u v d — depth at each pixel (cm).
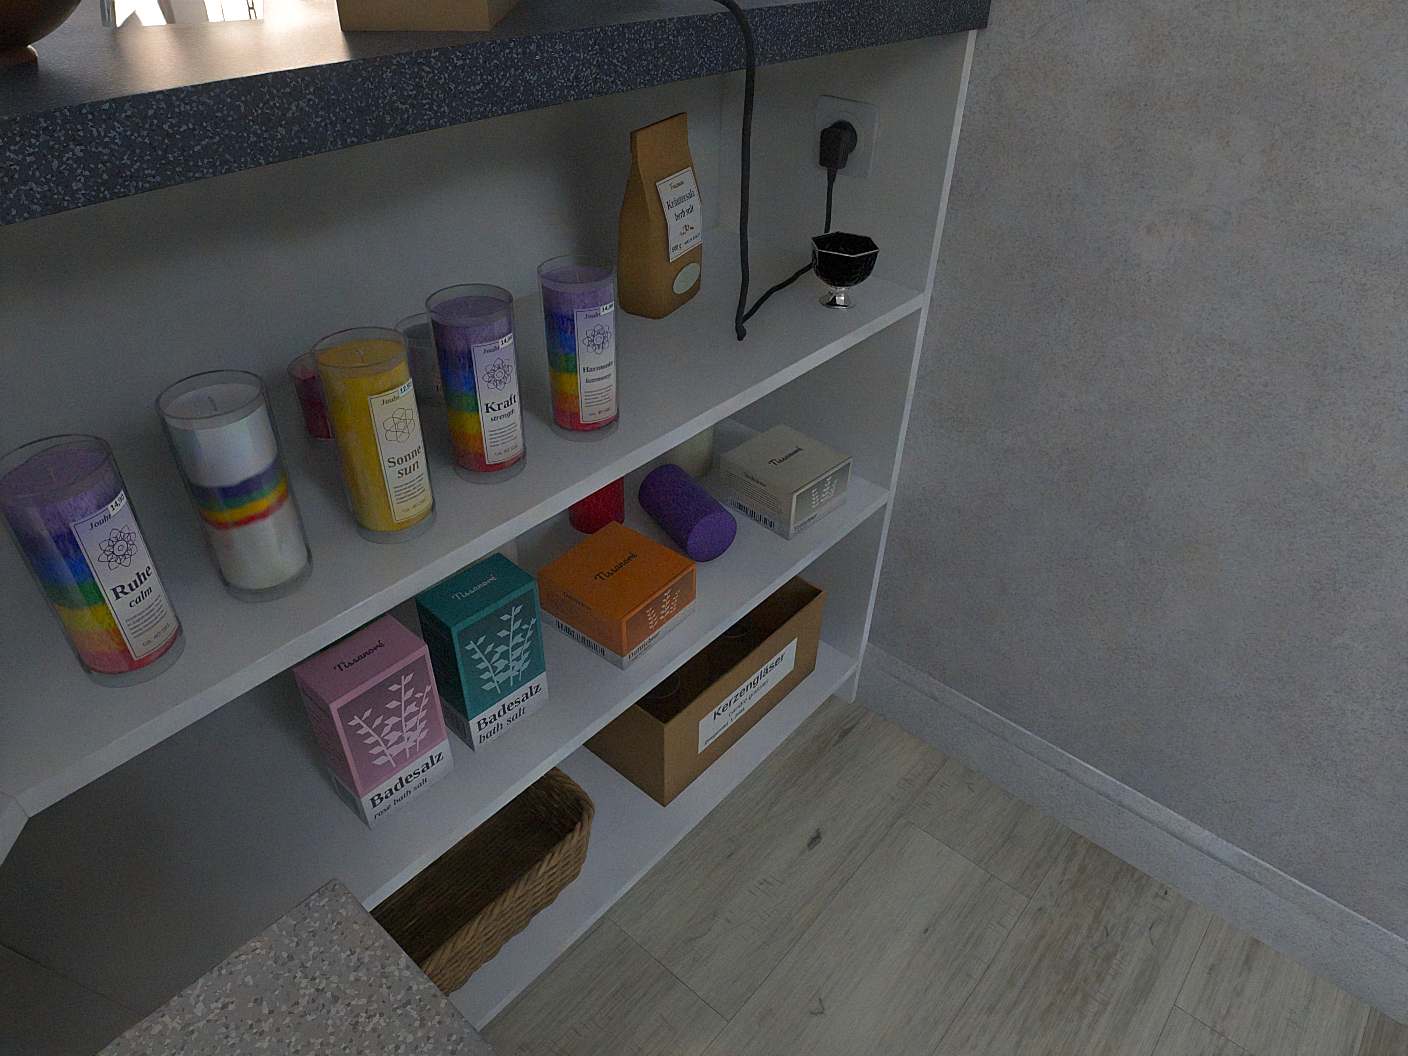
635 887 119.2
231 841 75.5
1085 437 101.6
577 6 60.7
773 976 110.0
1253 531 93.5
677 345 91.2
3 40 40.5
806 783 133.7
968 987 109.3
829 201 104.8
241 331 77.3
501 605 78.1
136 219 67.2
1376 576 87.1
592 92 54.9
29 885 71.1
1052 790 127.3
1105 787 121.0
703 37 60.0
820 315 98.3
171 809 77.8
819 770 135.7
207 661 54.2
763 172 112.0
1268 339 84.5
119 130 36.6
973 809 130.6
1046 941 114.3
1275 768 103.5
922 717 138.4
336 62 42.5
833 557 134.1
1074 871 122.6
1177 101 80.7
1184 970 111.3
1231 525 94.8
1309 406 84.6
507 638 80.5
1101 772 120.9
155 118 37.4
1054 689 120.2
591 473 72.1
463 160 87.2
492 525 66.2
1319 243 78.2
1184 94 80.0
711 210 118.7
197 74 39.9
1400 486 82.2
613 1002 106.8
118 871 72.6
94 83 38.4
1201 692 105.8
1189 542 98.8
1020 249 96.9
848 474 115.7
